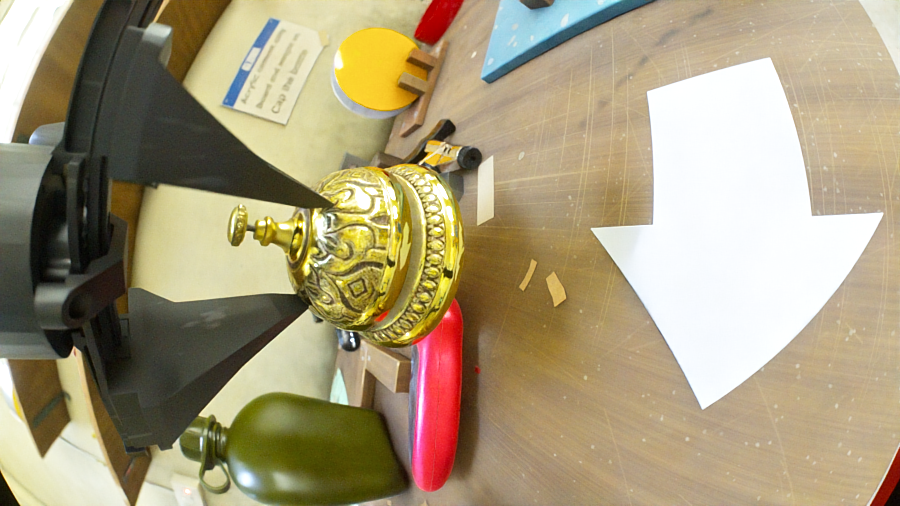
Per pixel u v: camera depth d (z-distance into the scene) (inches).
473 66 12.19
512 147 8.15
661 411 3.08
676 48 3.86
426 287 4.60
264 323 3.56
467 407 6.95
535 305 6.03
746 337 2.33
